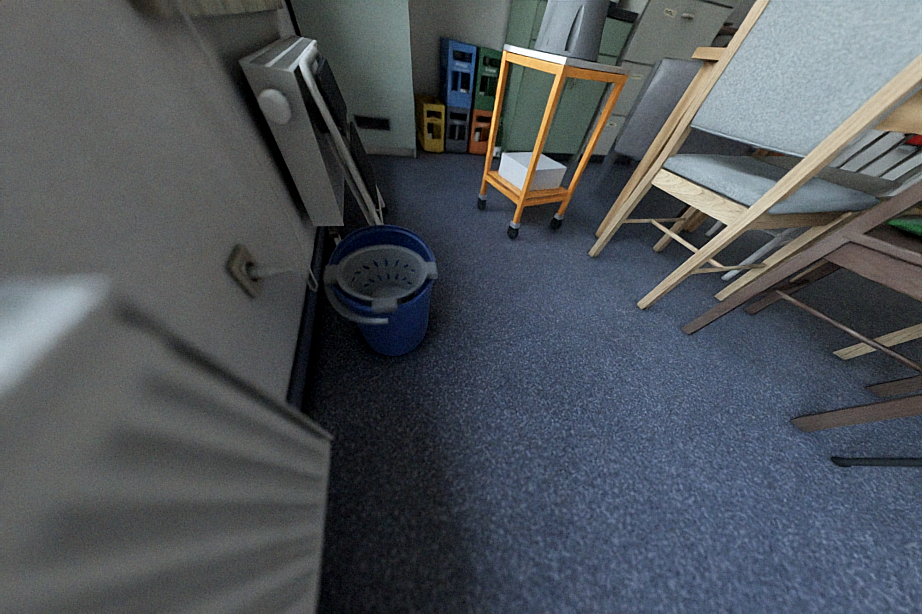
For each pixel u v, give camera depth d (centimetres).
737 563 53.3
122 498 13.5
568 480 57.7
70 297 13.0
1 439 10.7
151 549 14.5
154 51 38.3
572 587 46.7
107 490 13.0
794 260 73.1
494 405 66.8
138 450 15.0
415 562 45.6
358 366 68.7
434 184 161.5
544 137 94.5
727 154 148.8
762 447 70.9
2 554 10.3
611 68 89.0
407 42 142.0
